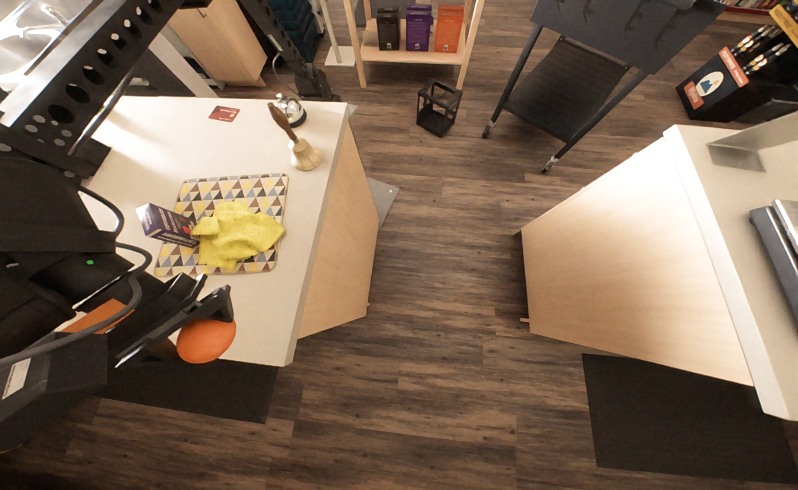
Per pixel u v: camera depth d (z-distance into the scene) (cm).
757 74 143.0
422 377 117.1
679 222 53.1
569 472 102.6
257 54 179.2
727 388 110.9
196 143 56.4
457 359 119.6
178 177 53.0
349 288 79.8
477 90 185.6
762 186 48.9
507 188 153.6
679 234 52.9
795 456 101.6
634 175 65.4
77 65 18.3
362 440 108.6
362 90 188.4
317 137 56.0
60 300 17.3
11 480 104.6
